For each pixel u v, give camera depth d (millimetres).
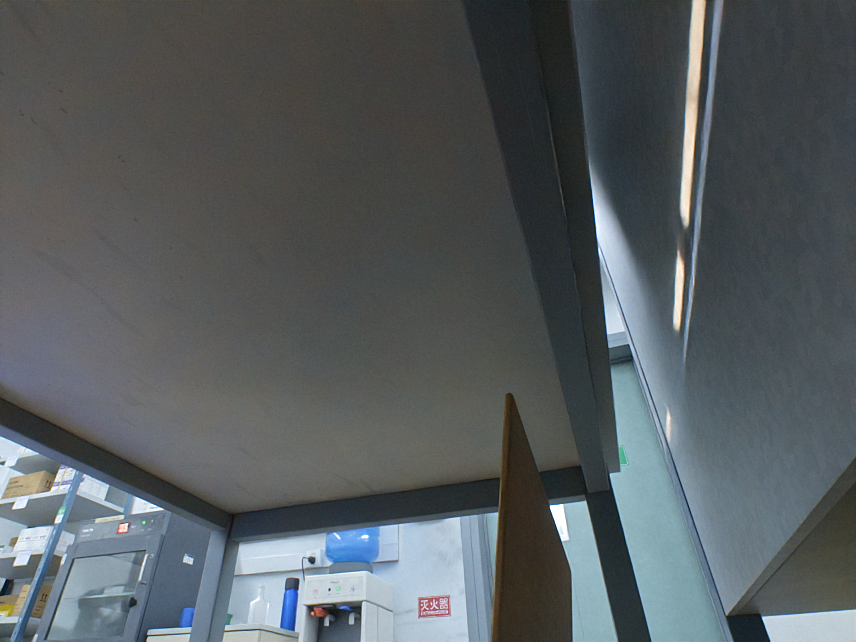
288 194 370
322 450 717
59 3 268
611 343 2873
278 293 455
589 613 2304
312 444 701
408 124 328
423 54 293
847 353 226
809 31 198
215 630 822
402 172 357
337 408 622
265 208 380
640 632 623
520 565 225
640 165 527
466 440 696
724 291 365
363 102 316
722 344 398
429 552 2551
